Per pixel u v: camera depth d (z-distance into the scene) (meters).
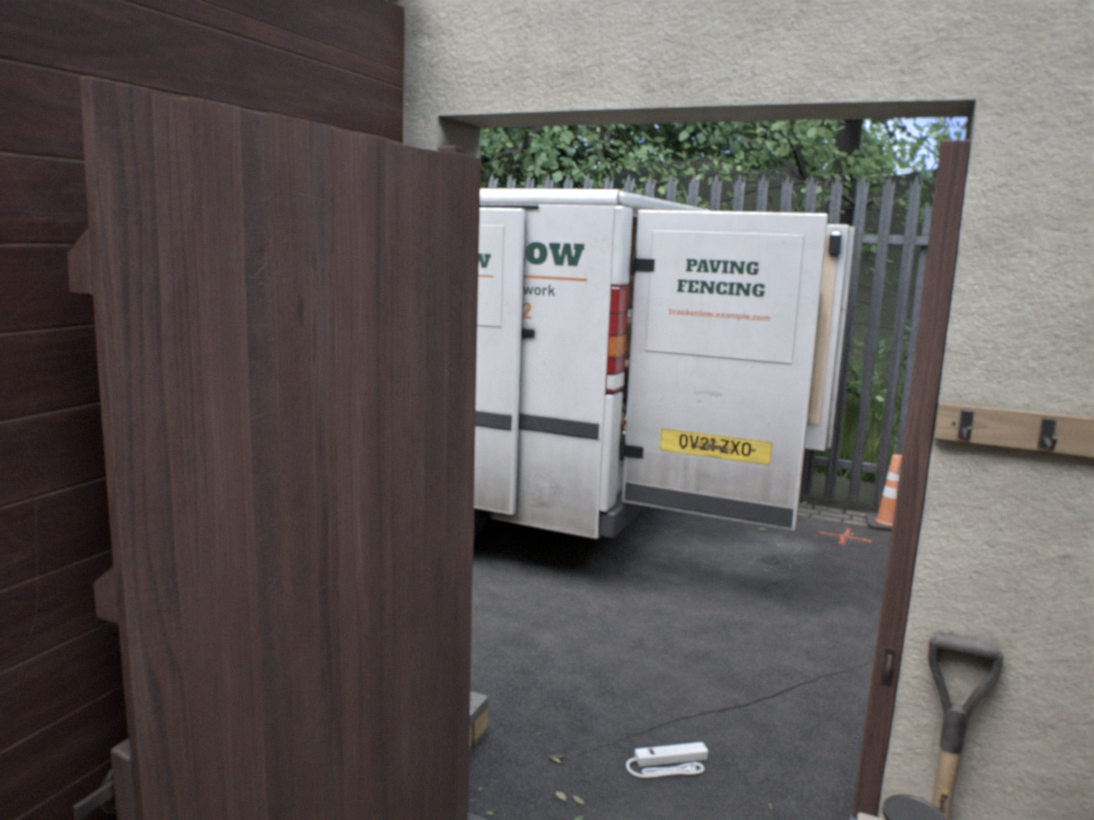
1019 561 1.495
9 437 1.094
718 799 2.522
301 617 1.411
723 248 3.566
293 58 1.514
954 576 1.548
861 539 4.830
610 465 3.823
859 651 3.484
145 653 1.103
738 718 2.965
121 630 1.077
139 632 1.090
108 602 1.078
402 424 1.643
